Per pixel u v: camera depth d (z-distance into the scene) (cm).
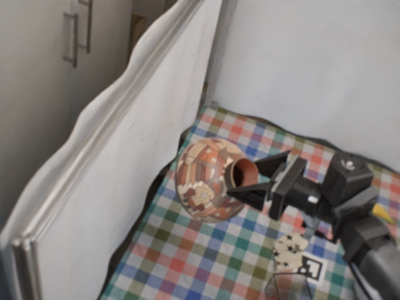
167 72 100.6
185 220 129.6
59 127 142.6
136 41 198.5
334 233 83.5
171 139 134.9
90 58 145.2
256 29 139.4
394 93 138.8
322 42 136.1
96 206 87.2
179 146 247.1
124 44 167.9
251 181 97.5
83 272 98.6
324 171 149.5
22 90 114.3
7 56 102.8
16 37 103.3
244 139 152.8
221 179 95.0
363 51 135.1
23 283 58.2
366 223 80.4
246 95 154.9
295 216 136.3
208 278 119.4
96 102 69.9
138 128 99.1
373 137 150.8
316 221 91.8
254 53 144.4
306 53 140.3
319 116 152.4
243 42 143.5
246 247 127.1
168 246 123.6
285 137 156.4
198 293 116.3
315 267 126.3
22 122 120.1
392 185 150.3
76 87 143.6
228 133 153.4
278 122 158.8
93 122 71.9
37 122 128.0
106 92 71.1
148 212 129.4
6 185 123.9
